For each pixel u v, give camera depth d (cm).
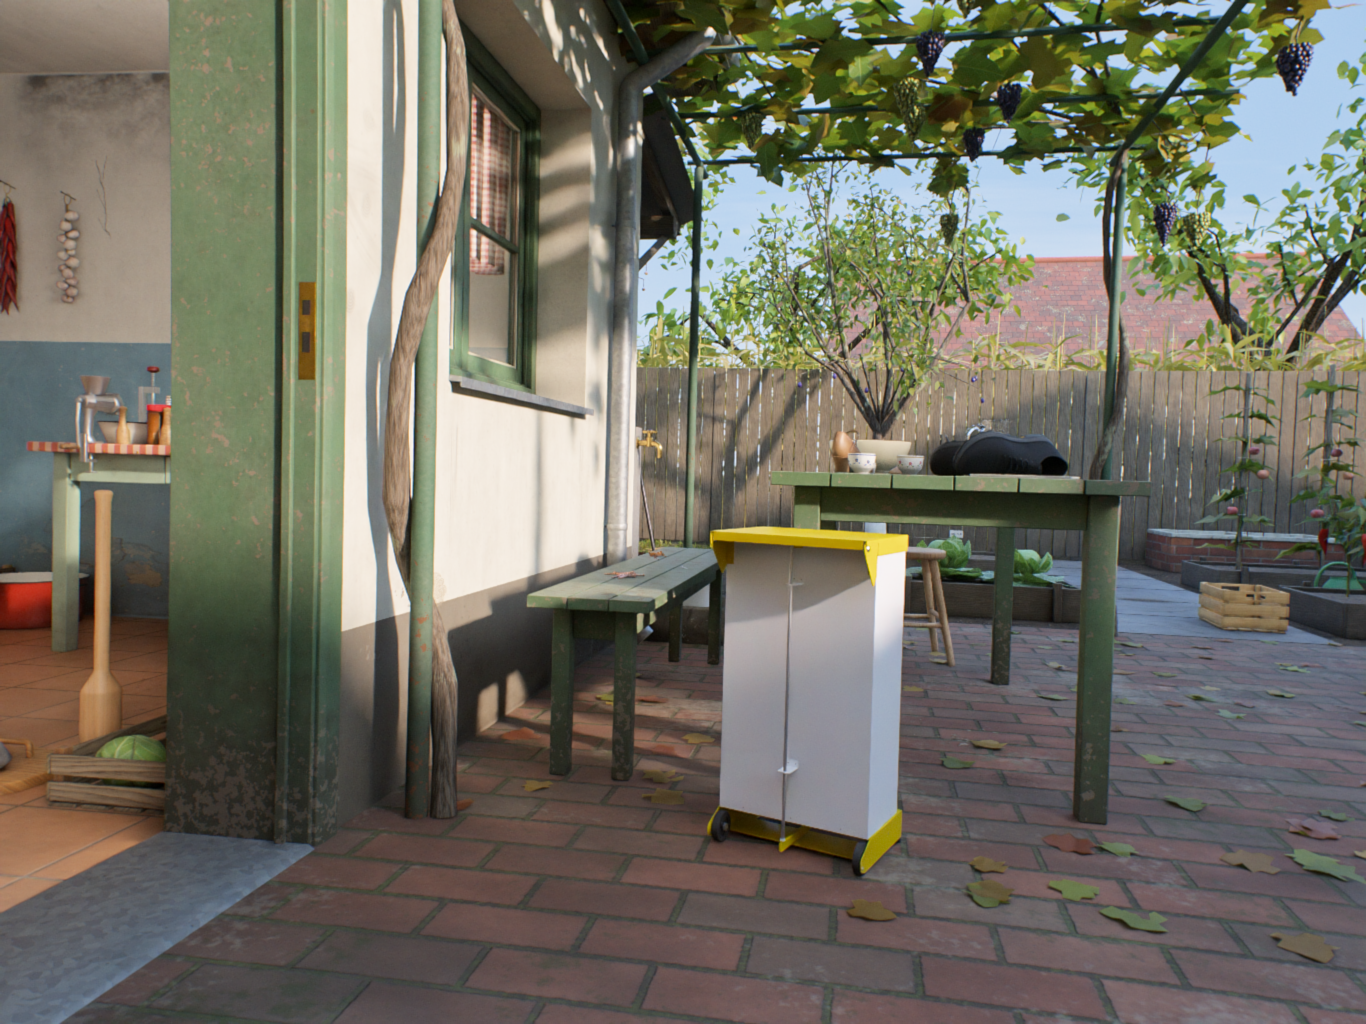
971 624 502.4
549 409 321.2
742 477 985.6
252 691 189.8
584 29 346.0
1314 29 364.8
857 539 178.1
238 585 189.7
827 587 186.4
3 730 265.7
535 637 315.4
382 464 211.8
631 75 383.4
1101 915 170.2
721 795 198.6
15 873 176.5
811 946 155.1
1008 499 217.9
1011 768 253.7
